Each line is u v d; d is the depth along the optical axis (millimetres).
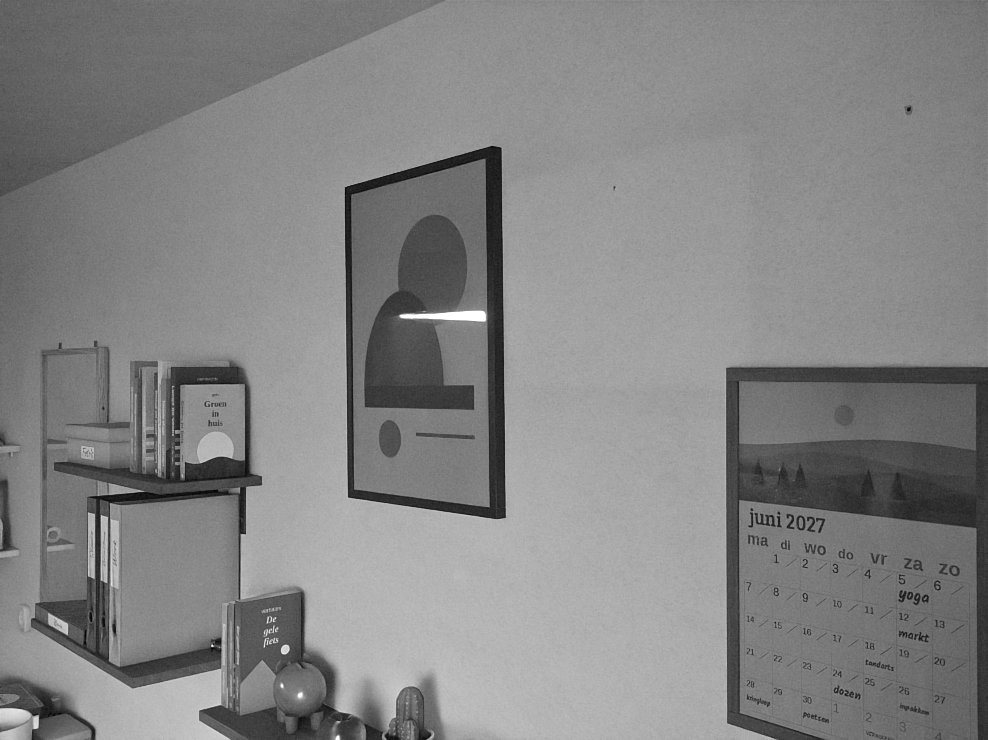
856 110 1053
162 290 2389
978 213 960
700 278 1204
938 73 989
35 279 3104
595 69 1334
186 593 1999
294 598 1854
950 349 979
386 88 1695
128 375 2546
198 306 2242
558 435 1385
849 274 1059
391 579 1683
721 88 1182
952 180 978
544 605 1406
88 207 2760
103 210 2676
